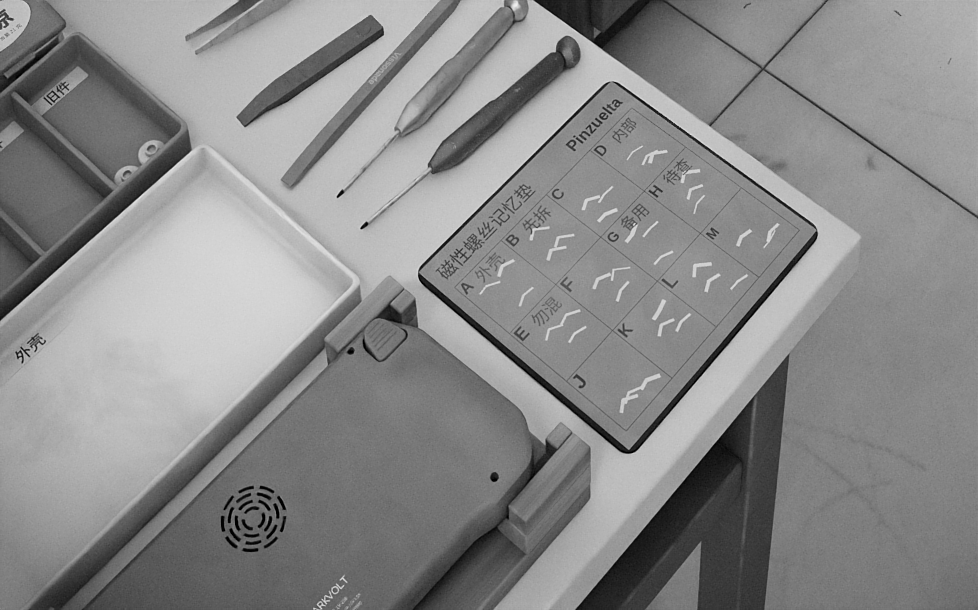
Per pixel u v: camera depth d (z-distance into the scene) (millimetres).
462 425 727
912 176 1903
